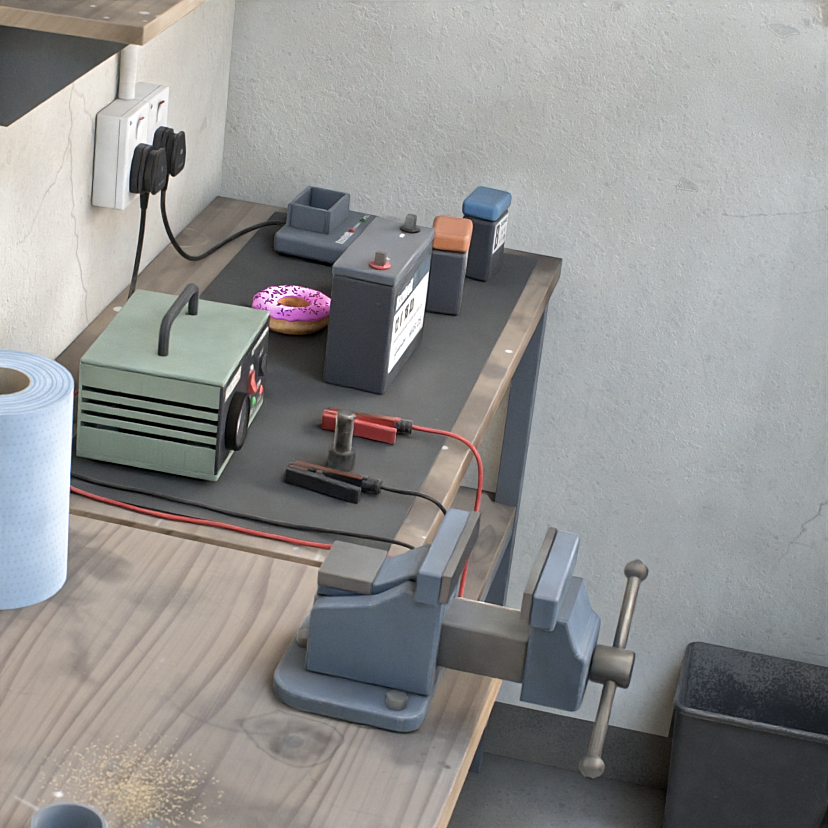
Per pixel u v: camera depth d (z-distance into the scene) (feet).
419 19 9.770
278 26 9.942
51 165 7.971
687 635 10.725
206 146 9.968
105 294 8.924
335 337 8.361
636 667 10.867
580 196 9.934
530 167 9.934
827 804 10.155
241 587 6.735
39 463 6.305
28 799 5.609
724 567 10.525
